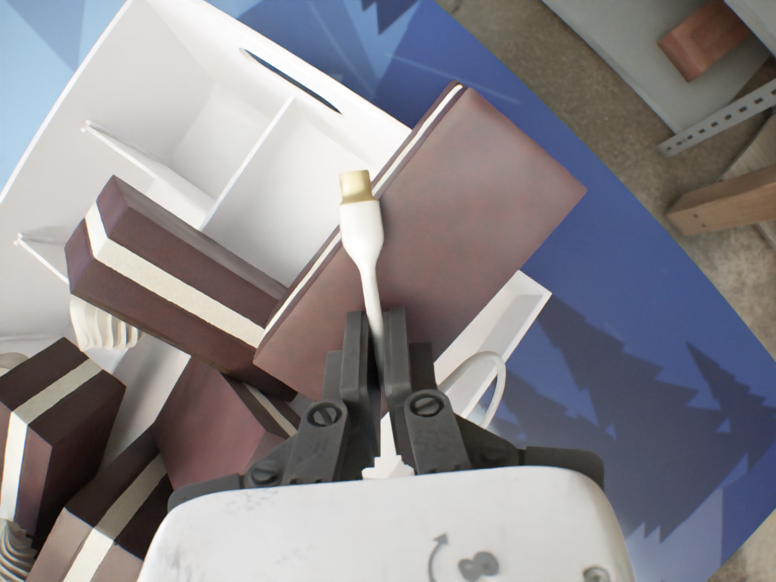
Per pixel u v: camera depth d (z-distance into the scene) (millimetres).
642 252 387
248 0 394
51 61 398
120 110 310
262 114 381
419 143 183
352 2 392
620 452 388
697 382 386
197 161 391
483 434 146
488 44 1193
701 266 1183
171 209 392
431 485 119
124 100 307
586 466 135
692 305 386
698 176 1182
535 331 389
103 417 250
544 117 389
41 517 240
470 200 186
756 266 1180
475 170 182
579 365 389
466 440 145
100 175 330
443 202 186
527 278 322
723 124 921
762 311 1179
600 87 1187
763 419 385
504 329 354
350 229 176
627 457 388
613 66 1079
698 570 387
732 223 959
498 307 384
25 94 398
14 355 244
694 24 990
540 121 389
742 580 1181
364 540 107
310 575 101
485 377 326
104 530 205
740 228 1180
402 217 187
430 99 391
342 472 155
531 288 330
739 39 987
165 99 343
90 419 235
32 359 237
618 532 106
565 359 389
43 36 398
